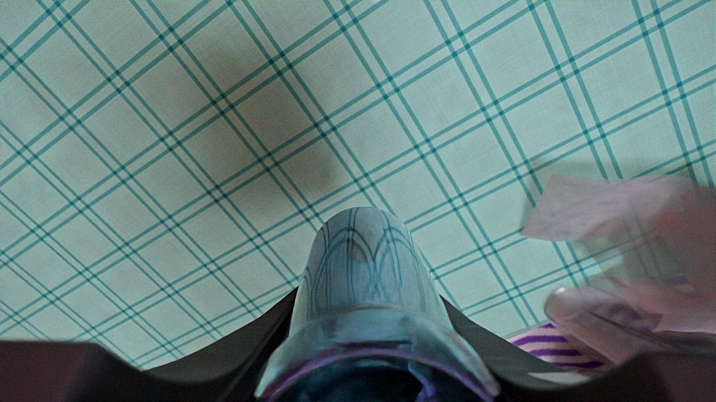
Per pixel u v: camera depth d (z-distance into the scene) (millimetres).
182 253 295
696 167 245
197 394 63
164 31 227
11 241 299
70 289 317
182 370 76
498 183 257
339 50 226
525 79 228
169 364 80
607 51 219
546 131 240
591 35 216
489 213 267
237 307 316
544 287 291
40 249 301
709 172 246
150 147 259
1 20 229
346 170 259
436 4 213
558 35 217
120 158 264
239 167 262
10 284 318
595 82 227
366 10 216
